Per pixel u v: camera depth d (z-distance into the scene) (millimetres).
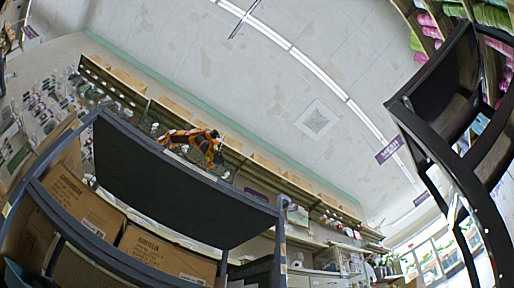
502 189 467
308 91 2726
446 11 594
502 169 248
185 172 532
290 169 3142
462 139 1876
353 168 3586
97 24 1931
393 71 2374
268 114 2984
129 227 338
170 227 762
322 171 3651
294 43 2326
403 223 5224
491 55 416
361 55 2318
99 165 555
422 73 458
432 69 380
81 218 256
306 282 1070
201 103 2817
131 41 2243
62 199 236
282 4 2011
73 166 458
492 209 111
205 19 2142
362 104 2776
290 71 2566
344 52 2329
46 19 1312
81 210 267
